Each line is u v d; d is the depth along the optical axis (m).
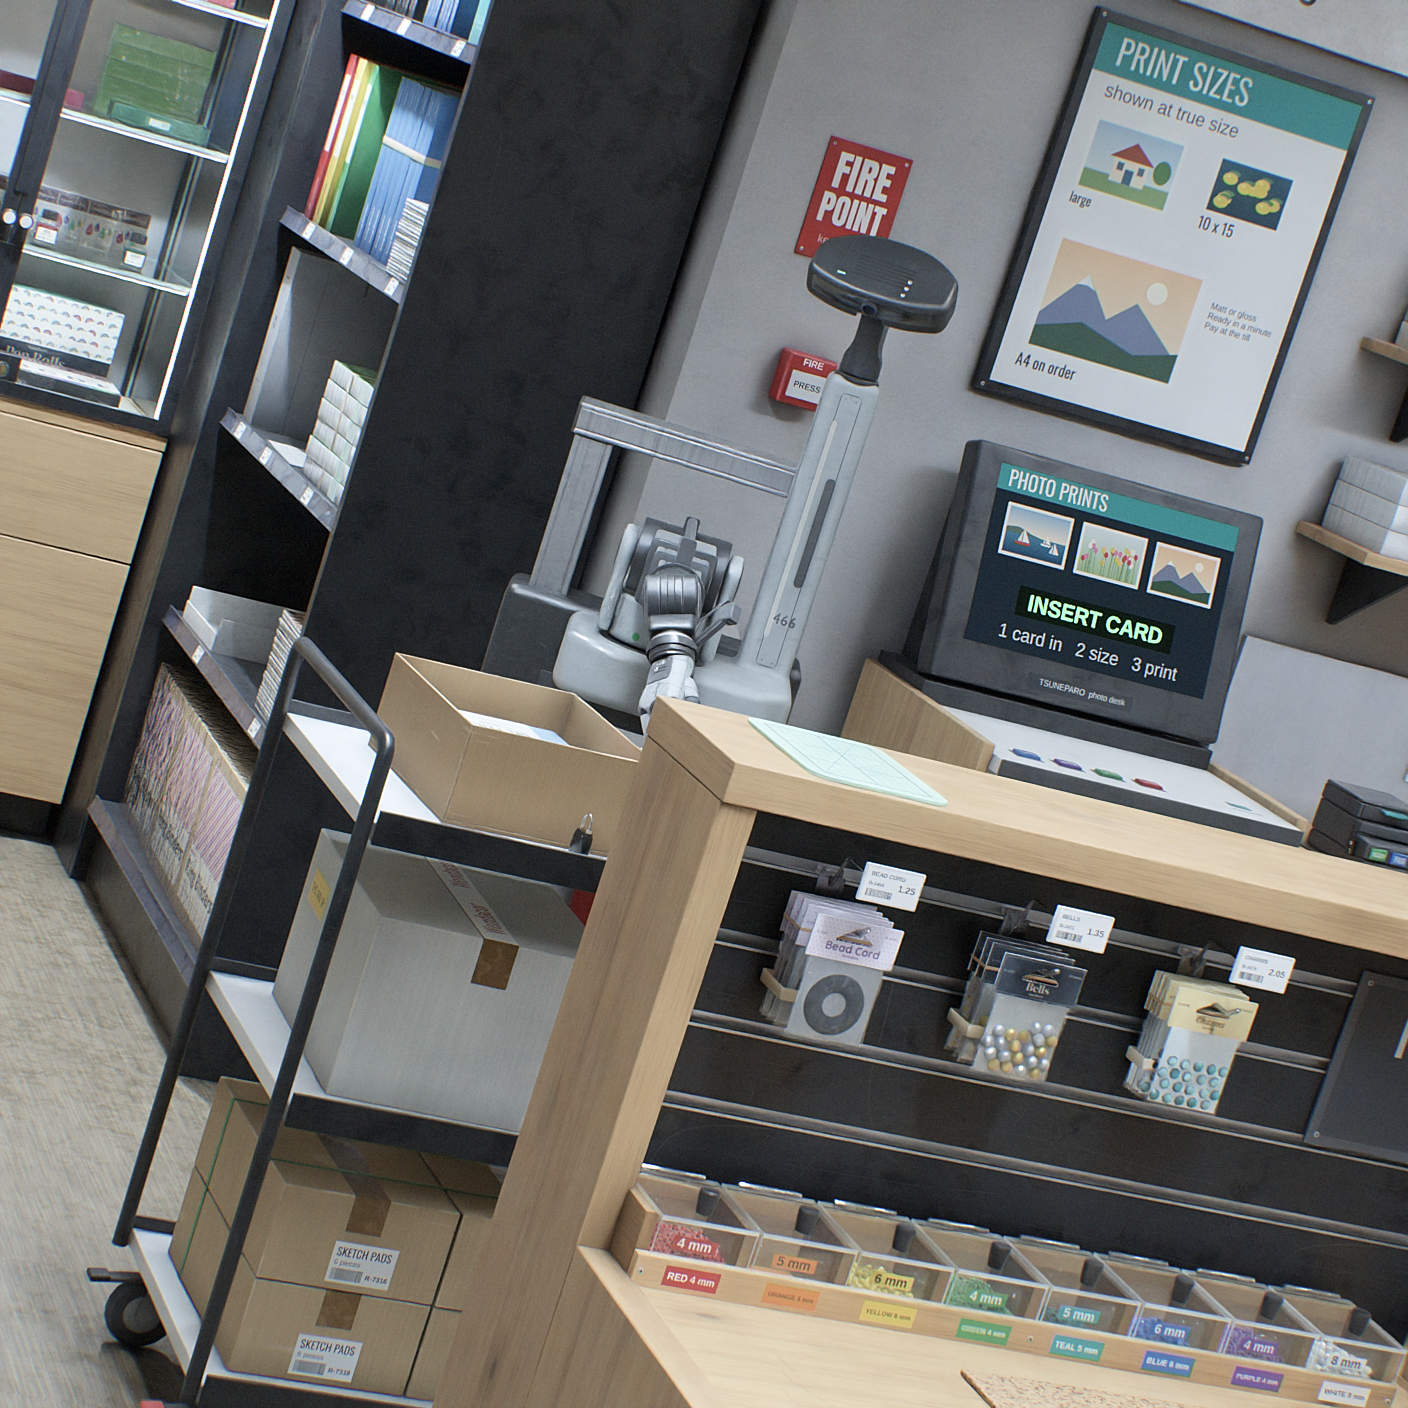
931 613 6.090
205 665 6.722
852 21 5.957
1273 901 3.199
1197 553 6.228
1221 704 6.255
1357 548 6.262
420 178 6.321
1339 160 6.271
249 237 6.995
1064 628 6.138
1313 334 6.370
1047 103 6.101
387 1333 4.687
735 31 6.009
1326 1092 3.356
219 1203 4.803
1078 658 6.150
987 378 6.176
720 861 3.028
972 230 6.120
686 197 6.058
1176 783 6.036
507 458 6.083
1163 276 6.226
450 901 4.712
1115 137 6.131
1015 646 6.105
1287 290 6.306
